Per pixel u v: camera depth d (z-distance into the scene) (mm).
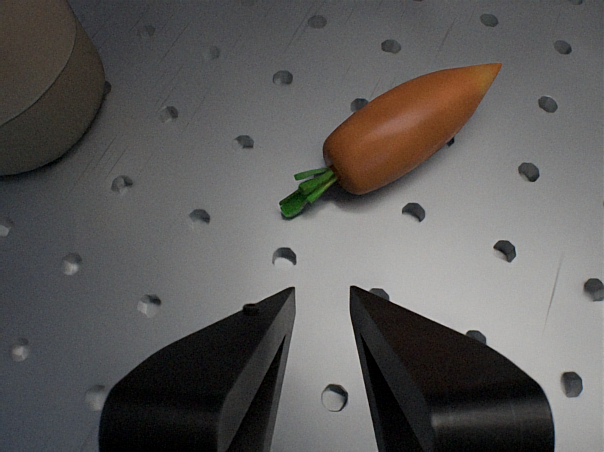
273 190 251
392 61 281
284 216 245
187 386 74
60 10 216
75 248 242
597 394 205
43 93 219
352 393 211
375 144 216
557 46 290
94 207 251
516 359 213
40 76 212
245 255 238
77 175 259
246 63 284
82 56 241
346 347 219
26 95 211
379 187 234
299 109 269
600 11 294
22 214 251
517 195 245
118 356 221
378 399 110
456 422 66
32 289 234
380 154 217
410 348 89
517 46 283
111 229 246
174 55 288
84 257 240
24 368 219
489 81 235
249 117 269
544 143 256
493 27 289
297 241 239
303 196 236
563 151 254
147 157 261
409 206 250
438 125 220
